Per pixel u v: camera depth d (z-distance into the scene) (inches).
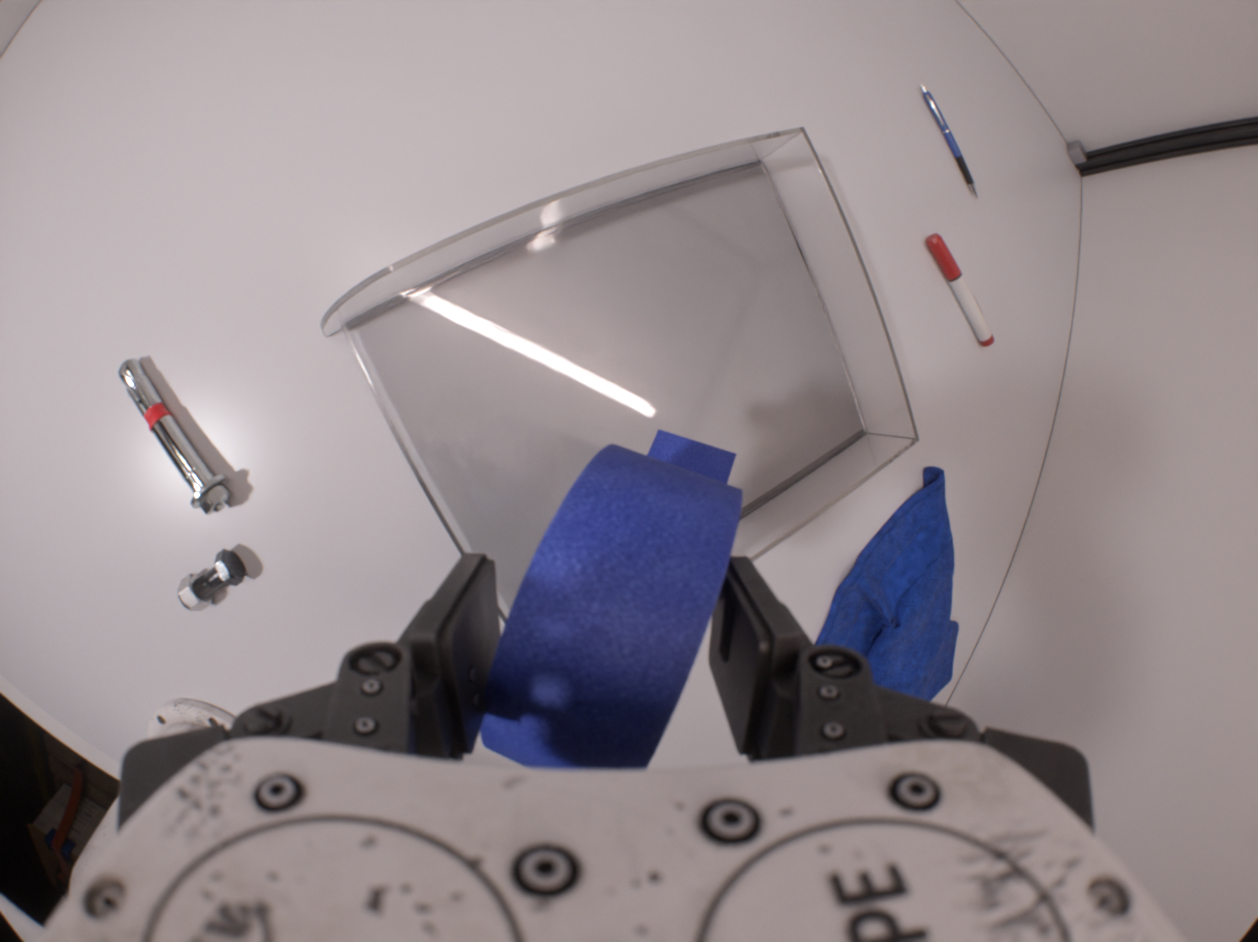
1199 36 6.66
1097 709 12.96
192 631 9.86
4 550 6.99
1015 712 16.50
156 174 8.03
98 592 8.64
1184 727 8.92
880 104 14.75
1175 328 14.17
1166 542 12.79
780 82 13.35
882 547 16.48
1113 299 18.06
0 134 4.59
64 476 8.01
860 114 14.48
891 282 15.52
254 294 9.71
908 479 16.74
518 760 4.20
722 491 4.90
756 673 3.17
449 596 3.49
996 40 16.90
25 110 4.95
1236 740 6.47
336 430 10.85
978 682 19.04
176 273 8.82
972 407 17.66
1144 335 15.95
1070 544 17.46
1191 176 12.76
